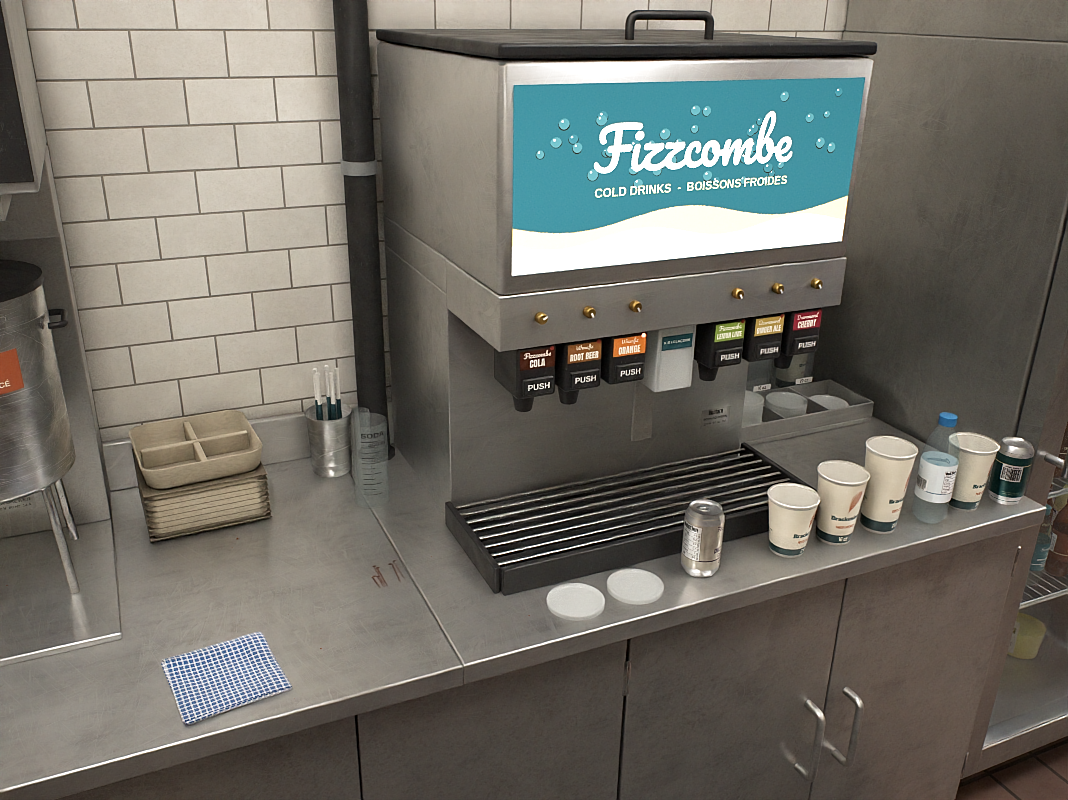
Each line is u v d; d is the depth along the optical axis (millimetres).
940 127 1954
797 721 1806
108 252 1700
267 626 1454
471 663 1382
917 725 1984
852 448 2068
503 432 1720
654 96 1342
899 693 1913
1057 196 1738
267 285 1839
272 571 1593
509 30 1734
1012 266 1847
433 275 1622
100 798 1241
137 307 1755
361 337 1887
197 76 1656
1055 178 1736
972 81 1868
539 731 1530
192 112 1673
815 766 1799
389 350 1995
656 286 1463
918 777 2060
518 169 1298
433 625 1462
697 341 1595
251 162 1745
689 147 1396
